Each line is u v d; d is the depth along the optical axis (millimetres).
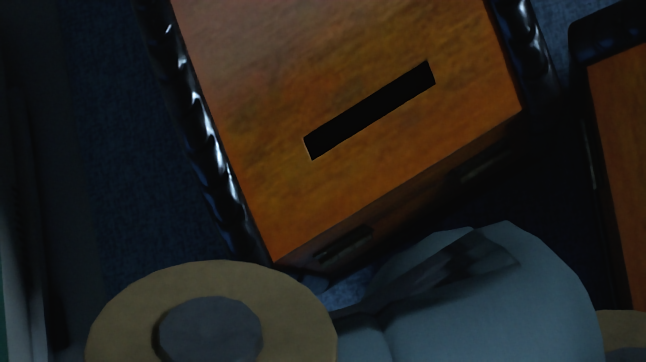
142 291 61
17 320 390
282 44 275
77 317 413
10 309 386
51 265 416
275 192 280
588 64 271
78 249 415
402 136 276
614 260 326
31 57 425
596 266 353
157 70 277
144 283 61
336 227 286
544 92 271
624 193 267
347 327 59
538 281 63
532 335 61
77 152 418
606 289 352
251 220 279
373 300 65
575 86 307
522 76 270
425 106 274
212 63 277
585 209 355
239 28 276
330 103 275
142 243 383
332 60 274
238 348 56
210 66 277
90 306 412
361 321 59
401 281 65
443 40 271
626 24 262
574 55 271
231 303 59
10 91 412
